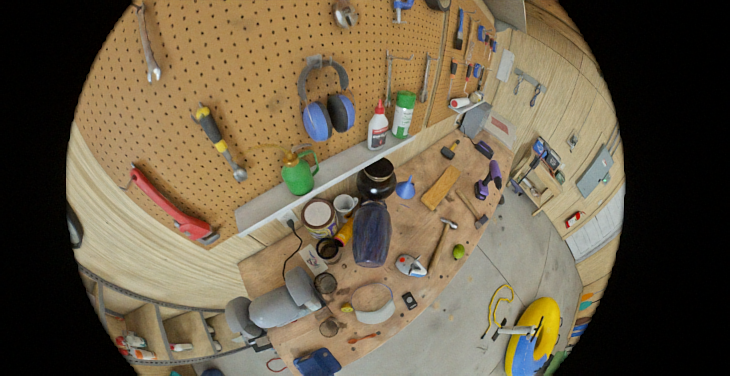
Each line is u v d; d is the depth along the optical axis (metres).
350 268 0.615
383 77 0.408
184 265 0.396
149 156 0.156
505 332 0.549
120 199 0.116
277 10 0.155
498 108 1.681
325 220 0.546
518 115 1.388
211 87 0.190
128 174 0.120
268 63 0.229
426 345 0.837
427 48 0.395
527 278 0.892
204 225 0.330
